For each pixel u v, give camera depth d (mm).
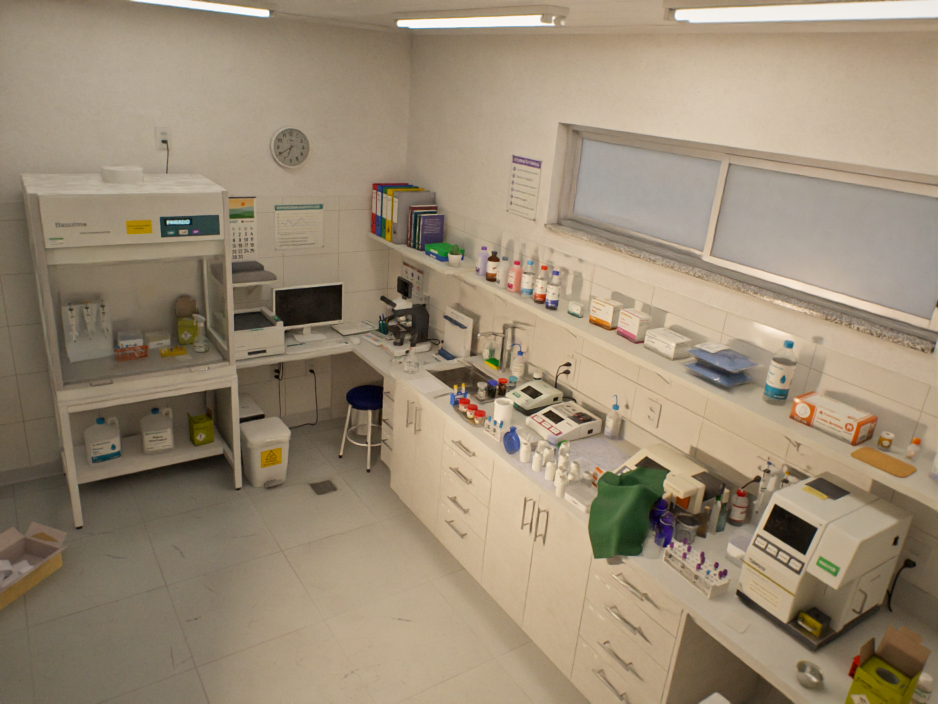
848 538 2141
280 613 3429
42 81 3681
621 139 3437
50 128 3769
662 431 3309
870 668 1986
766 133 2672
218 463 4652
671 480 2760
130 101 3931
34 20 3577
